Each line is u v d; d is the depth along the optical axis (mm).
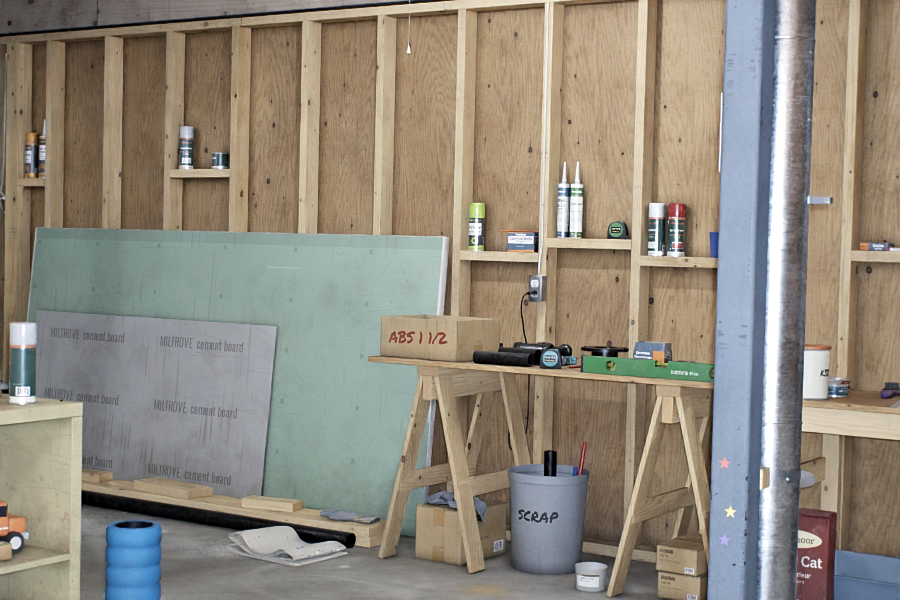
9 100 7522
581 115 5840
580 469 5524
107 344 7003
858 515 5269
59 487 3743
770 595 2940
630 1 5714
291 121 6640
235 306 6611
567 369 5178
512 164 6017
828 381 5021
